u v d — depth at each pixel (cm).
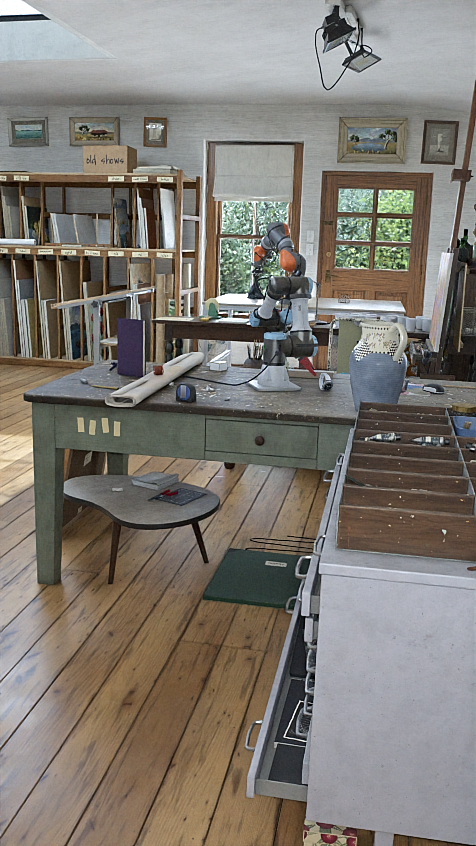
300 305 314.2
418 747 156.8
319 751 161.3
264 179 820.5
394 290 813.8
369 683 155.9
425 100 738.6
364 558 154.7
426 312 812.4
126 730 215.4
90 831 177.2
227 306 691.6
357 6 460.1
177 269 766.5
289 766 177.7
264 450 276.8
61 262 789.6
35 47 622.6
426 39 525.2
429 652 152.0
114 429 285.8
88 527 367.3
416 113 772.9
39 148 853.3
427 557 155.2
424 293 809.1
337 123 789.1
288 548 350.0
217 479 448.3
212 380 327.7
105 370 344.3
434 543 154.3
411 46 545.9
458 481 178.1
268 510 399.0
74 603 290.3
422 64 596.5
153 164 833.4
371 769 159.9
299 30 517.1
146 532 363.6
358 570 150.7
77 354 819.6
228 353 814.7
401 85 681.4
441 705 153.9
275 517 389.2
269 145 812.3
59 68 655.4
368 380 264.6
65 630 269.9
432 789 158.3
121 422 284.8
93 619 278.5
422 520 153.8
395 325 259.7
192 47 572.3
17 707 224.0
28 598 292.8
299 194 823.8
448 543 153.8
